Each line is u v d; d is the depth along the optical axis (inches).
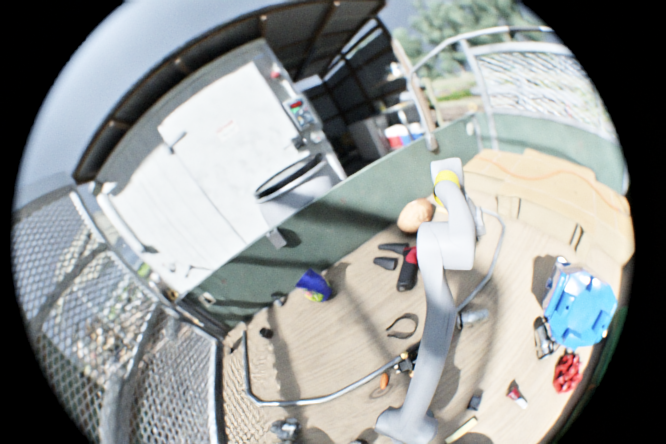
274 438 12.76
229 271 27.23
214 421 14.96
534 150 19.37
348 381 16.45
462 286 18.00
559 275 6.20
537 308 9.88
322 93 142.58
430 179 32.53
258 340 27.02
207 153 55.23
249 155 61.01
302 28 51.28
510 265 15.40
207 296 27.59
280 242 27.01
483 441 4.45
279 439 12.55
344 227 30.66
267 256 28.36
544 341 6.55
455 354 13.07
